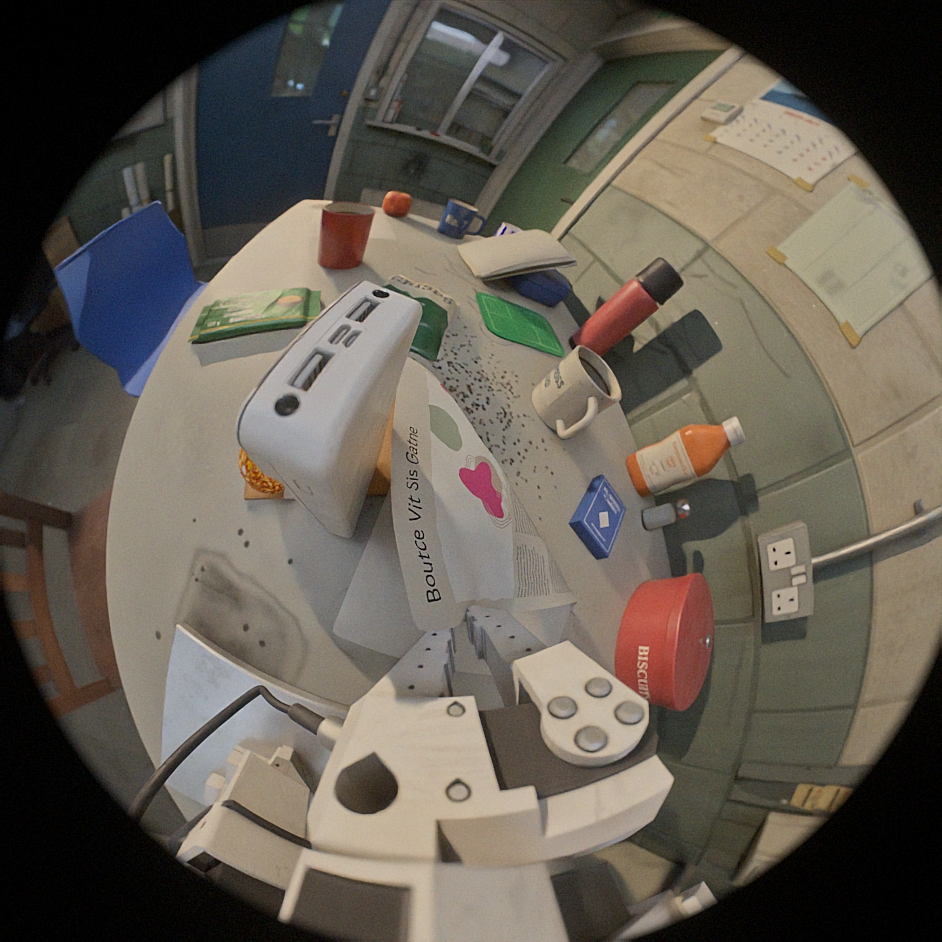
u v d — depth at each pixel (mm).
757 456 241
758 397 230
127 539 59
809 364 135
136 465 78
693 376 335
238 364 157
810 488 154
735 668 203
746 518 256
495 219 1039
